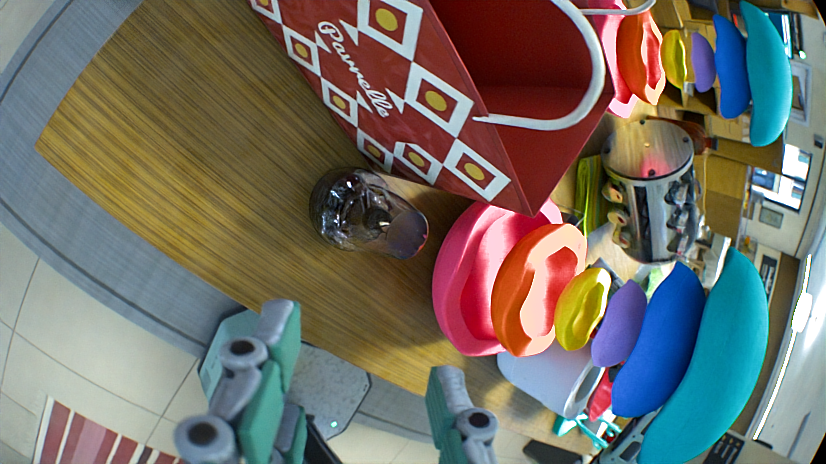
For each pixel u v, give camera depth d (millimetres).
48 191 726
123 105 251
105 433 936
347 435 1568
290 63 322
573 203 645
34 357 757
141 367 998
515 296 357
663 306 245
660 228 577
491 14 311
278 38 300
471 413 123
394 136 298
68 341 834
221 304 1109
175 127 282
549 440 984
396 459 1825
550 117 303
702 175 1269
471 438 112
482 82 402
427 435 1895
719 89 1659
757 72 244
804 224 3540
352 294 428
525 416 798
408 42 192
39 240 732
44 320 775
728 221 2113
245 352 104
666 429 191
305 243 380
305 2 225
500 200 255
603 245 774
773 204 4200
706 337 184
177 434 70
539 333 425
